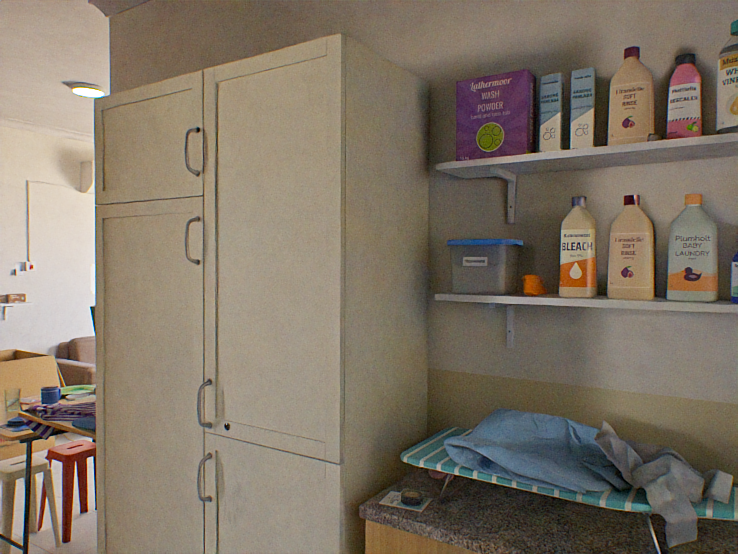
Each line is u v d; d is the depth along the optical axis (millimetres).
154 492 1840
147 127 1827
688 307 1242
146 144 1831
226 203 1636
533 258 1626
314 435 1475
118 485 1947
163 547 1820
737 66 1240
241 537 1627
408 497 1371
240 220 1607
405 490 1463
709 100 1385
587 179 1542
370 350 1530
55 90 4105
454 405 1769
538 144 1613
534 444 1399
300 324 1494
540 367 1621
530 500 1405
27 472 2529
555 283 1594
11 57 3446
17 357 4838
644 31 1460
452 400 1772
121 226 1912
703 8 1389
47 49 3314
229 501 1651
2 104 4477
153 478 1842
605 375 1526
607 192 1515
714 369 1389
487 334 1706
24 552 2525
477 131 1566
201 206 1683
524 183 1637
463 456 1278
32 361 4383
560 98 1471
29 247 5096
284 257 1520
